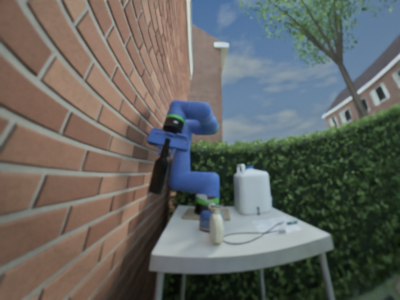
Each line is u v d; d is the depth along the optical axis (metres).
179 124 0.697
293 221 0.363
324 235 0.239
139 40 0.619
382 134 1.053
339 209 0.630
